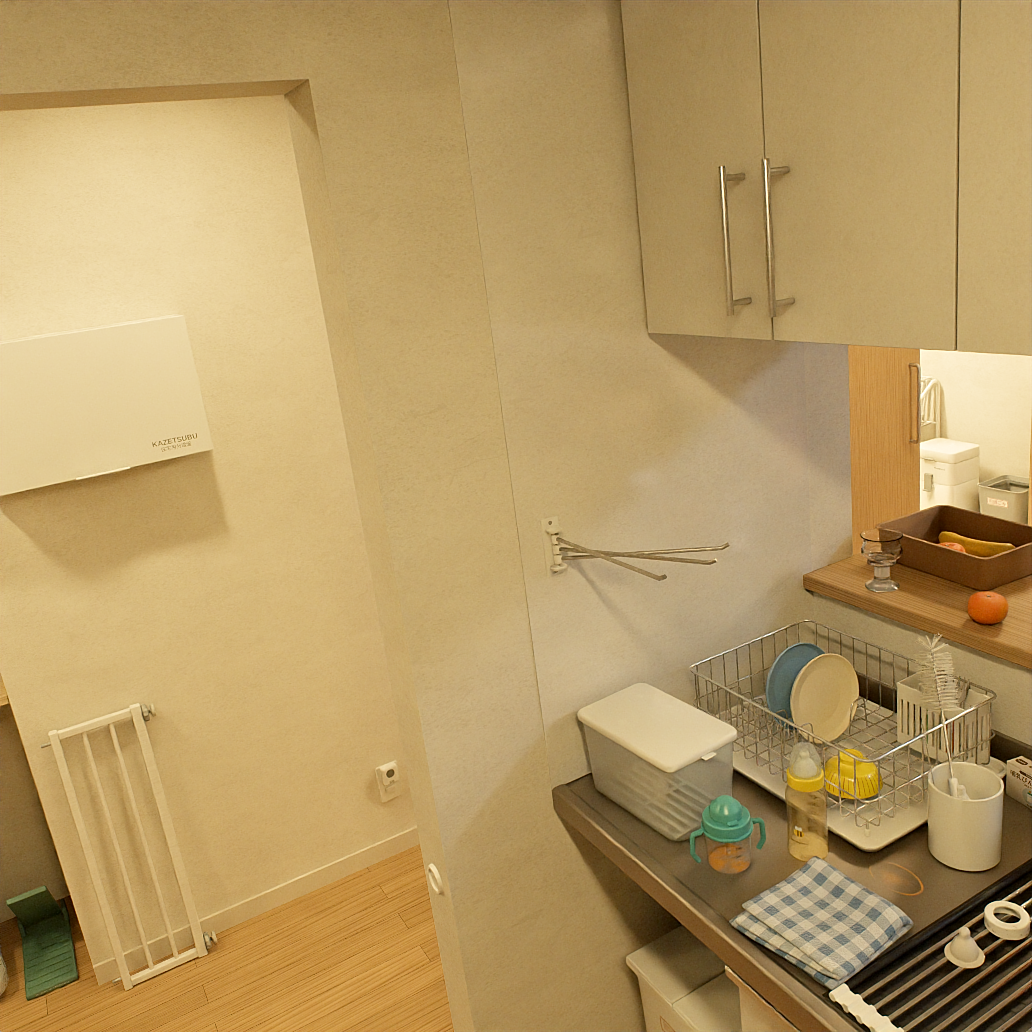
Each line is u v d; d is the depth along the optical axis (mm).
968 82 985
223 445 2443
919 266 1090
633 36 1419
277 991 2455
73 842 2457
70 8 1105
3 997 2560
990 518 1874
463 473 1478
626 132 1497
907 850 1424
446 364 1428
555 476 1560
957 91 999
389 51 1294
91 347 2150
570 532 1597
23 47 1090
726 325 1399
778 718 1540
